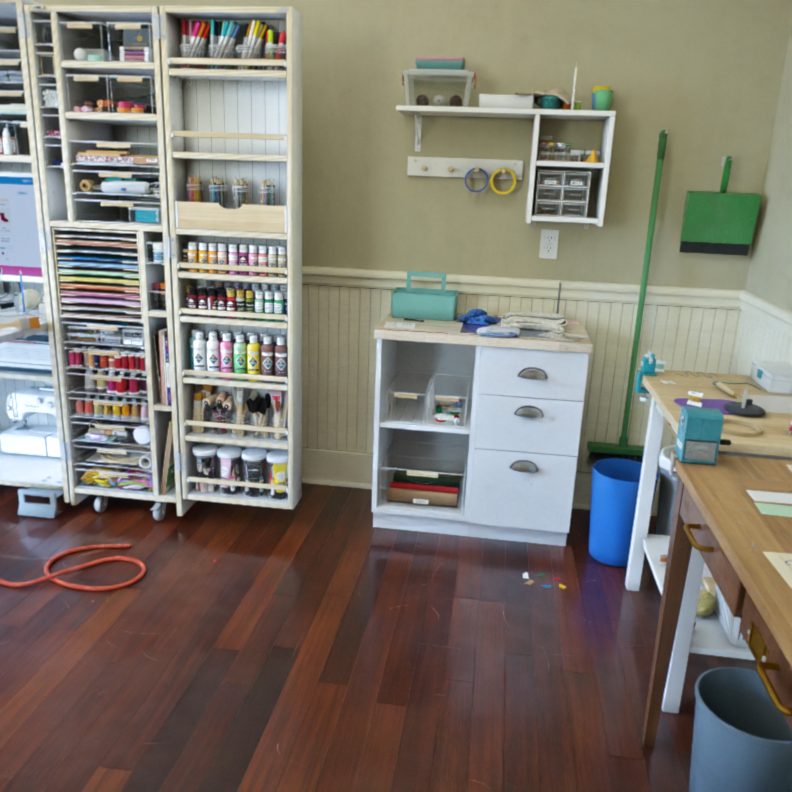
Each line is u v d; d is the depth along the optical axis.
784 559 1.173
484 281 2.921
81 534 2.744
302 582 2.478
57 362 2.747
